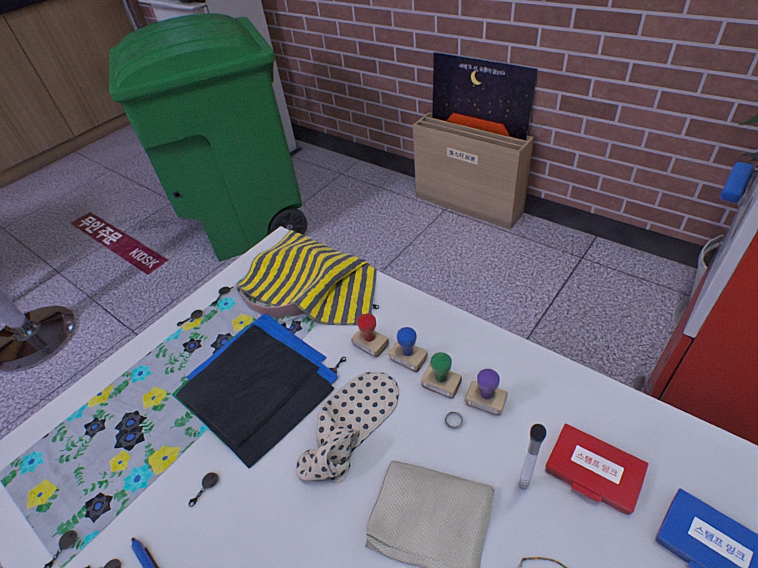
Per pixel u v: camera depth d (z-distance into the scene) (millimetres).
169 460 600
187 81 1515
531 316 1654
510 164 1791
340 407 623
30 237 2331
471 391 605
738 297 739
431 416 605
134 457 608
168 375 695
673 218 1669
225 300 792
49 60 2652
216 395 642
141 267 2073
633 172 1658
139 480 586
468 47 1753
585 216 1880
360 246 2016
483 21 1660
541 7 1518
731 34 1271
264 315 737
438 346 681
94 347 1773
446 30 1766
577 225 1928
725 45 1293
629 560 472
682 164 1544
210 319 765
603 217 1834
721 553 455
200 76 1520
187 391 651
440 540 499
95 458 613
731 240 734
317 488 556
